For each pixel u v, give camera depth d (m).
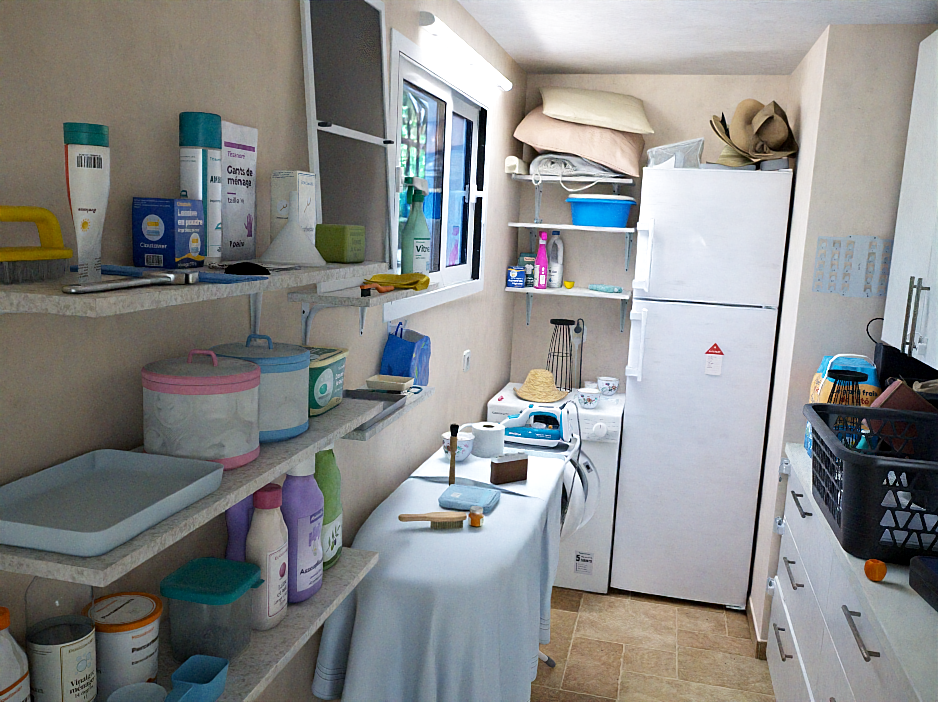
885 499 2.404
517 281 4.054
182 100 1.331
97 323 1.177
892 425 2.497
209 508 1.050
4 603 1.050
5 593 1.050
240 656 1.303
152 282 0.945
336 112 1.925
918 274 2.598
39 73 1.032
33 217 0.946
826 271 3.032
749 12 2.807
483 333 3.690
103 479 1.123
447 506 2.288
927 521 2.192
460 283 3.272
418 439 2.821
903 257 2.782
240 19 1.481
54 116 1.063
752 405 3.540
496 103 3.553
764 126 3.392
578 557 3.796
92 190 0.905
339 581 1.584
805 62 3.424
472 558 1.935
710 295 3.508
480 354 3.666
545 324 4.349
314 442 1.361
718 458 3.602
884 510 1.995
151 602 1.204
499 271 3.919
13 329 1.026
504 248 3.989
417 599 1.802
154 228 1.199
